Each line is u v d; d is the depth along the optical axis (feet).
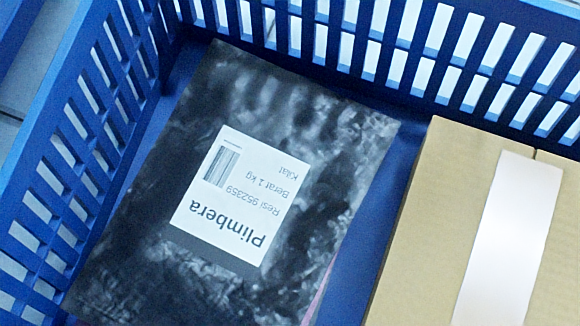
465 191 2.104
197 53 2.651
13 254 1.883
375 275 2.439
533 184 2.106
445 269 2.046
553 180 2.109
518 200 2.093
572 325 2.002
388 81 2.496
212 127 2.264
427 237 2.070
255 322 2.123
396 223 2.227
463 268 2.046
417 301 2.023
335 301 2.417
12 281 1.926
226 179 2.218
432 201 2.097
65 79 1.853
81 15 1.846
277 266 2.159
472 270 2.041
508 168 2.118
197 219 2.186
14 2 2.254
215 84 2.331
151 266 2.156
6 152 2.582
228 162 2.232
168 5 2.391
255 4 2.303
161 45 2.461
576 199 2.097
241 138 2.252
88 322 2.156
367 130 2.300
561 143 2.438
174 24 2.506
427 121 2.581
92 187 2.548
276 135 2.255
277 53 2.540
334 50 2.396
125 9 2.125
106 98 2.149
